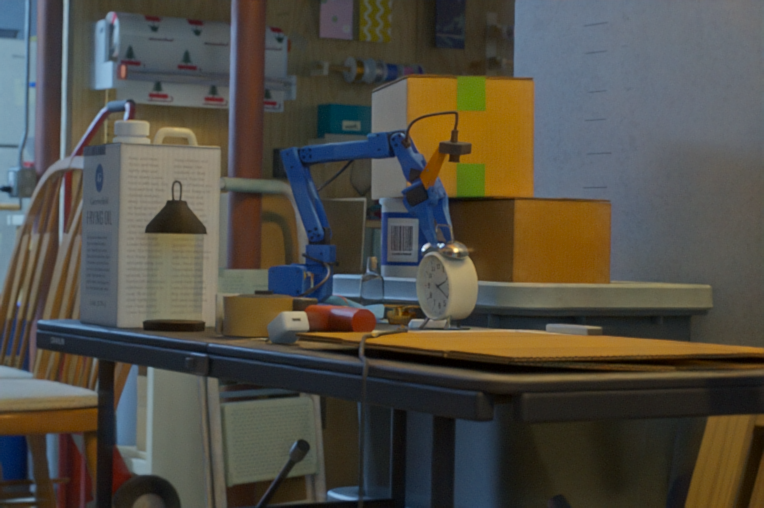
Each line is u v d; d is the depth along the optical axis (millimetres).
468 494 2847
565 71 3275
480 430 2806
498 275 2942
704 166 2950
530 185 2968
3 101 7475
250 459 4478
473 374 1704
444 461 1799
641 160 3087
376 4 6429
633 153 3106
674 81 3017
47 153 5854
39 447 4437
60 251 4808
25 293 4945
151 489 4784
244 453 4464
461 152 2521
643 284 2812
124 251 2464
